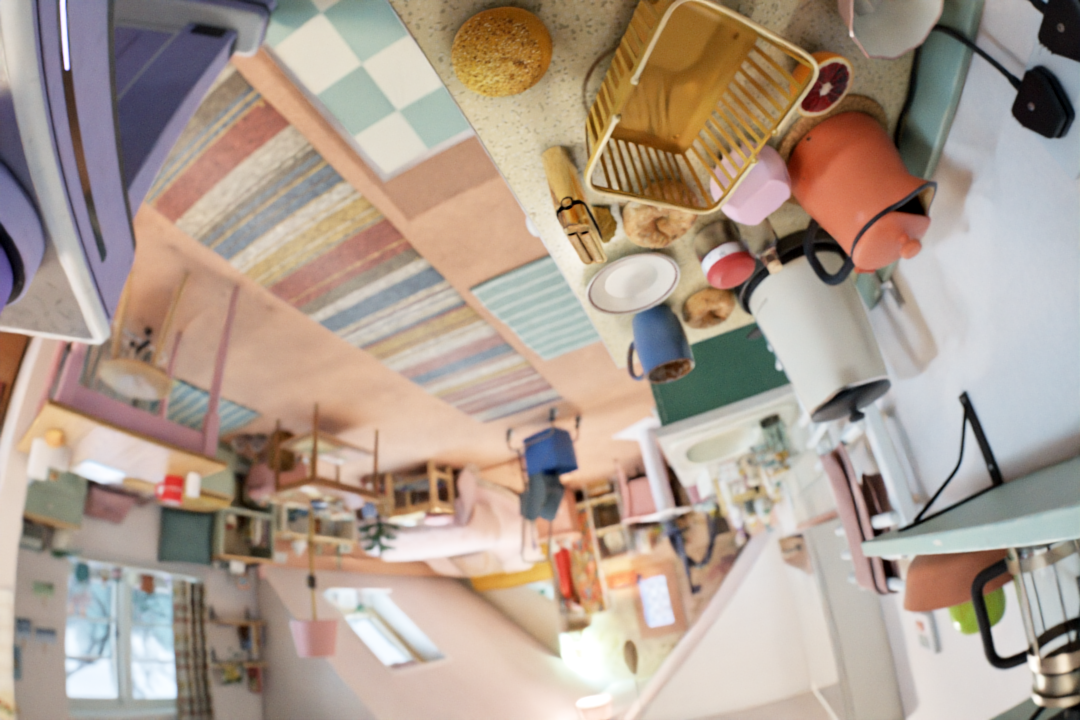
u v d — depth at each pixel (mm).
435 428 3264
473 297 2023
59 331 354
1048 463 304
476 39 270
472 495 4006
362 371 2403
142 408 1591
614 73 334
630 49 282
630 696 4063
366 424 3014
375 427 3082
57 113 200
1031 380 321
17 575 1400
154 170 515
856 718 820
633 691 4243
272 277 1643
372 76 1066
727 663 2194
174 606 2284
